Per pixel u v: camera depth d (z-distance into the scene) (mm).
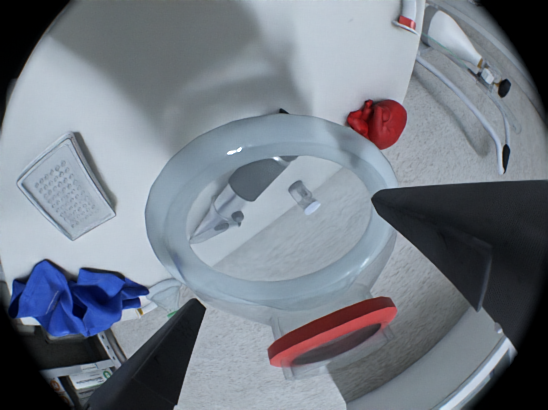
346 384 286
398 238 355
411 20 91
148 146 117
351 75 174
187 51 79
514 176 234
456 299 263
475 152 319
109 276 186
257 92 138
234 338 387
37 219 63
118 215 141
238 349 377
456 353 153
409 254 339
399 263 341
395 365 266
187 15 58
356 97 217
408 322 296
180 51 76
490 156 294
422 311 292
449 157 350
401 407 132
